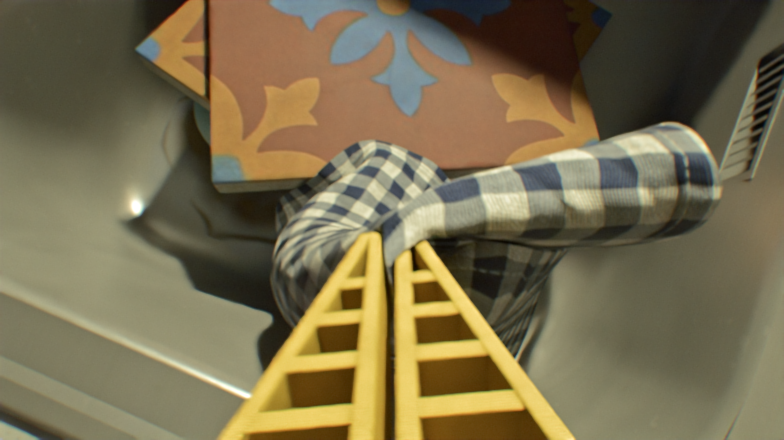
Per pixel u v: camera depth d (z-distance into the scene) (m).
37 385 0.182
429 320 0.073
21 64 0.277
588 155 0.108
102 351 0.183
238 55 0.282
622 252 0.314
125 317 0.198
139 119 0.366
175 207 0.365
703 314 0.200
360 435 0.054
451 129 0.283
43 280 0.204
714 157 0.243
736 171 0.235
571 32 0.335
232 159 0.262
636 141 0.113
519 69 0.302
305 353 0.069
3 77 0.271
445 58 0.298
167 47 0.296
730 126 0.240
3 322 0.187
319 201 0.230
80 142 0.332
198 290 0.287
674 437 0.180
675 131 0.116
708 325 0.194
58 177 0.315
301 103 0.277
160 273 0.292
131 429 0.178
